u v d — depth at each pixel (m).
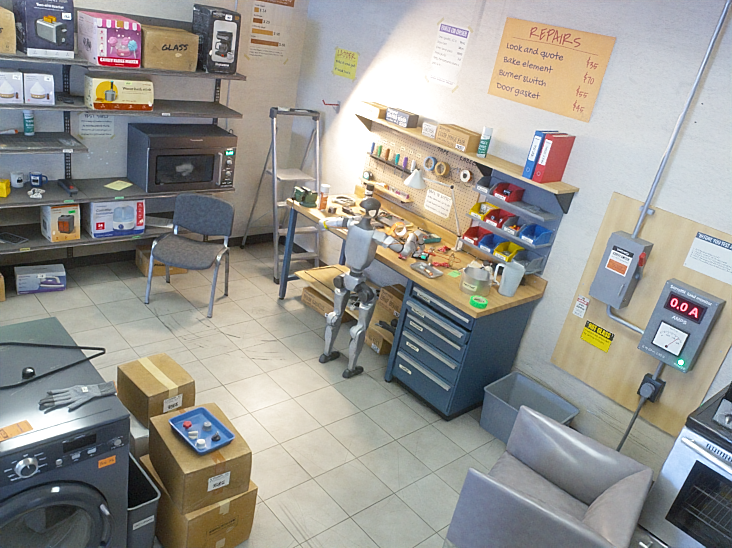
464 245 4.621
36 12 3.814
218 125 5.439
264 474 3.433
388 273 5.323
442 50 4.512
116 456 2.275
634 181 3.651
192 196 4.921
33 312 4.436
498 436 4.112
